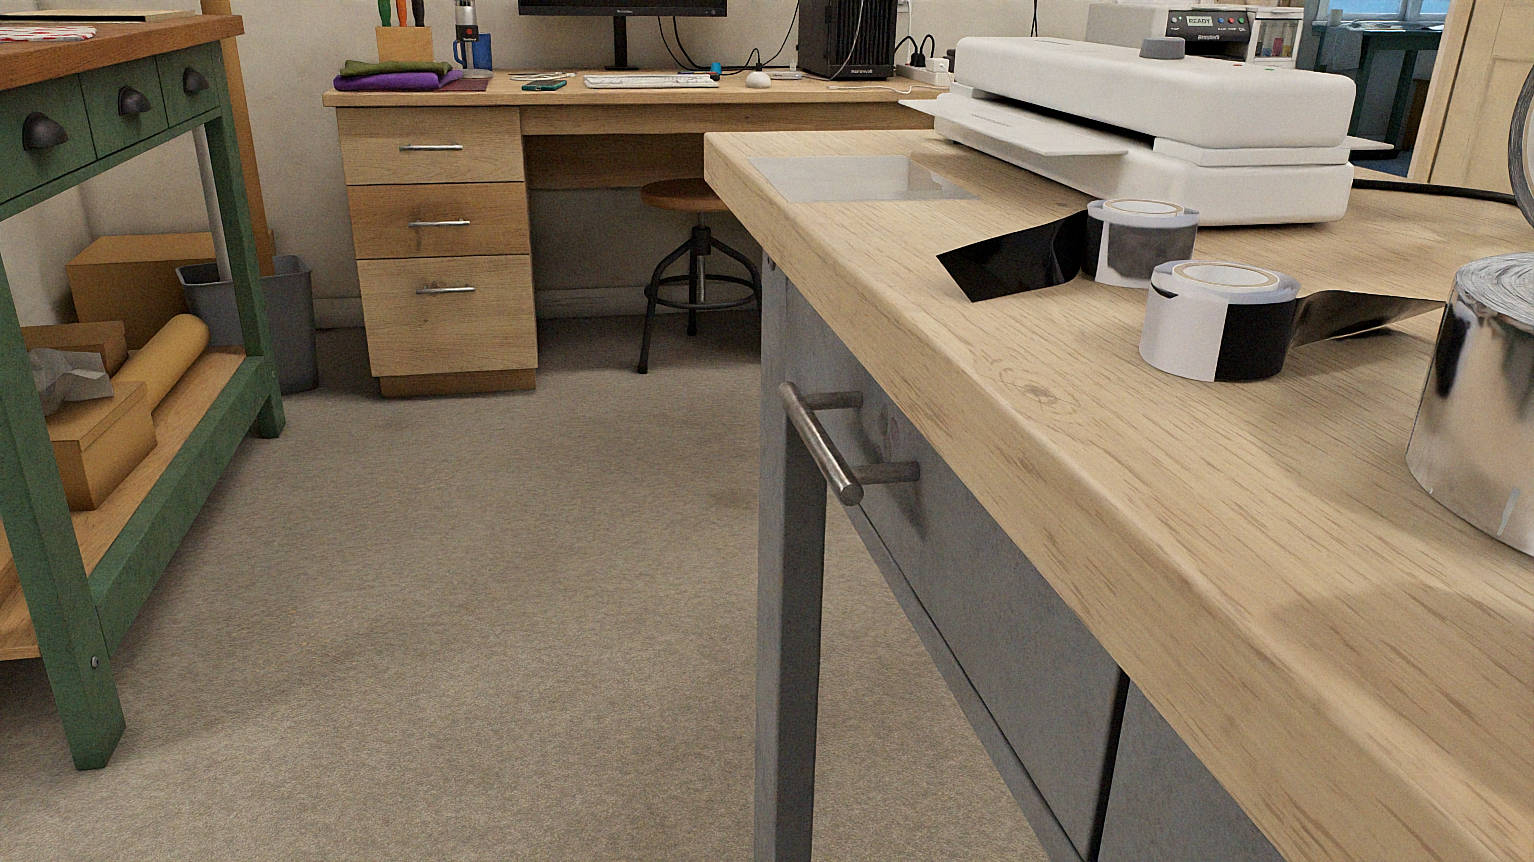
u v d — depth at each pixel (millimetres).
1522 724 183
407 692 1610
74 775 1436
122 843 1326
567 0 2778
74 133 1482
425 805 1393
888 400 555
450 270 2564
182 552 1983
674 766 1468
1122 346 368
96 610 1454
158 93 1825
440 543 2027
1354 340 378
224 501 2174
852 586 1905
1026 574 403
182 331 2273
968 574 461
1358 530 247
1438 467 261
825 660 1699
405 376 2700
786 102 2547
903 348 402
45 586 1335
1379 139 6910
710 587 1896
